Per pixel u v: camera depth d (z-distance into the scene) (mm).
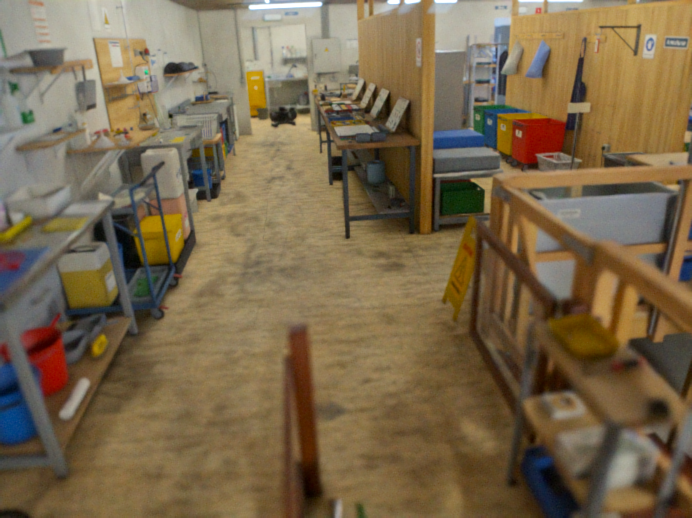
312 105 9979
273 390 2636
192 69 7437
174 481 2092
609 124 5493
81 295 3222
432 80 4094
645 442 1456
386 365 2801
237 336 3140
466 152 4611
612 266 1713
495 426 2322
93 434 2365
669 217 3001
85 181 3658
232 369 2821
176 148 4537
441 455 2175
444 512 1905
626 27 4814
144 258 3158
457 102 5251
